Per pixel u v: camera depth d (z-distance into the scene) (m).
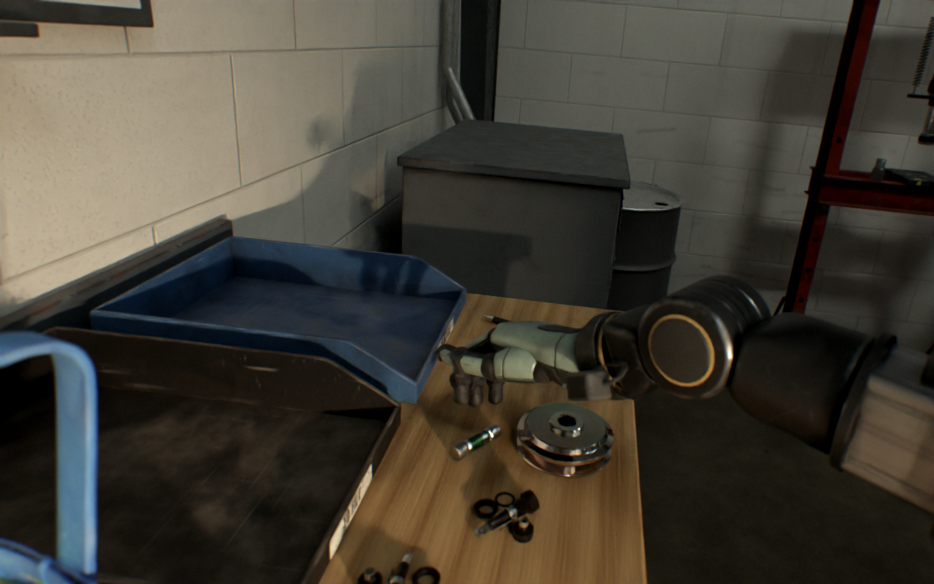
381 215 1.658
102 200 0.703
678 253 2.818
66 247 0.662
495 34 2.538
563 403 0.607
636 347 0.420
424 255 1.460
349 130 1.379
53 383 0.596
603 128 2.676
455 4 2.038
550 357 0.477
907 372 0.331
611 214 1.378
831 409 0.334
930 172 2.585
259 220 1.042
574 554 0.461
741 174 2.674
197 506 0.471
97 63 0.676
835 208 2.675
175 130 0.810
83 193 0.676
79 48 0.652
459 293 0.859
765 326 0.374
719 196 2.714
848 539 1.781
